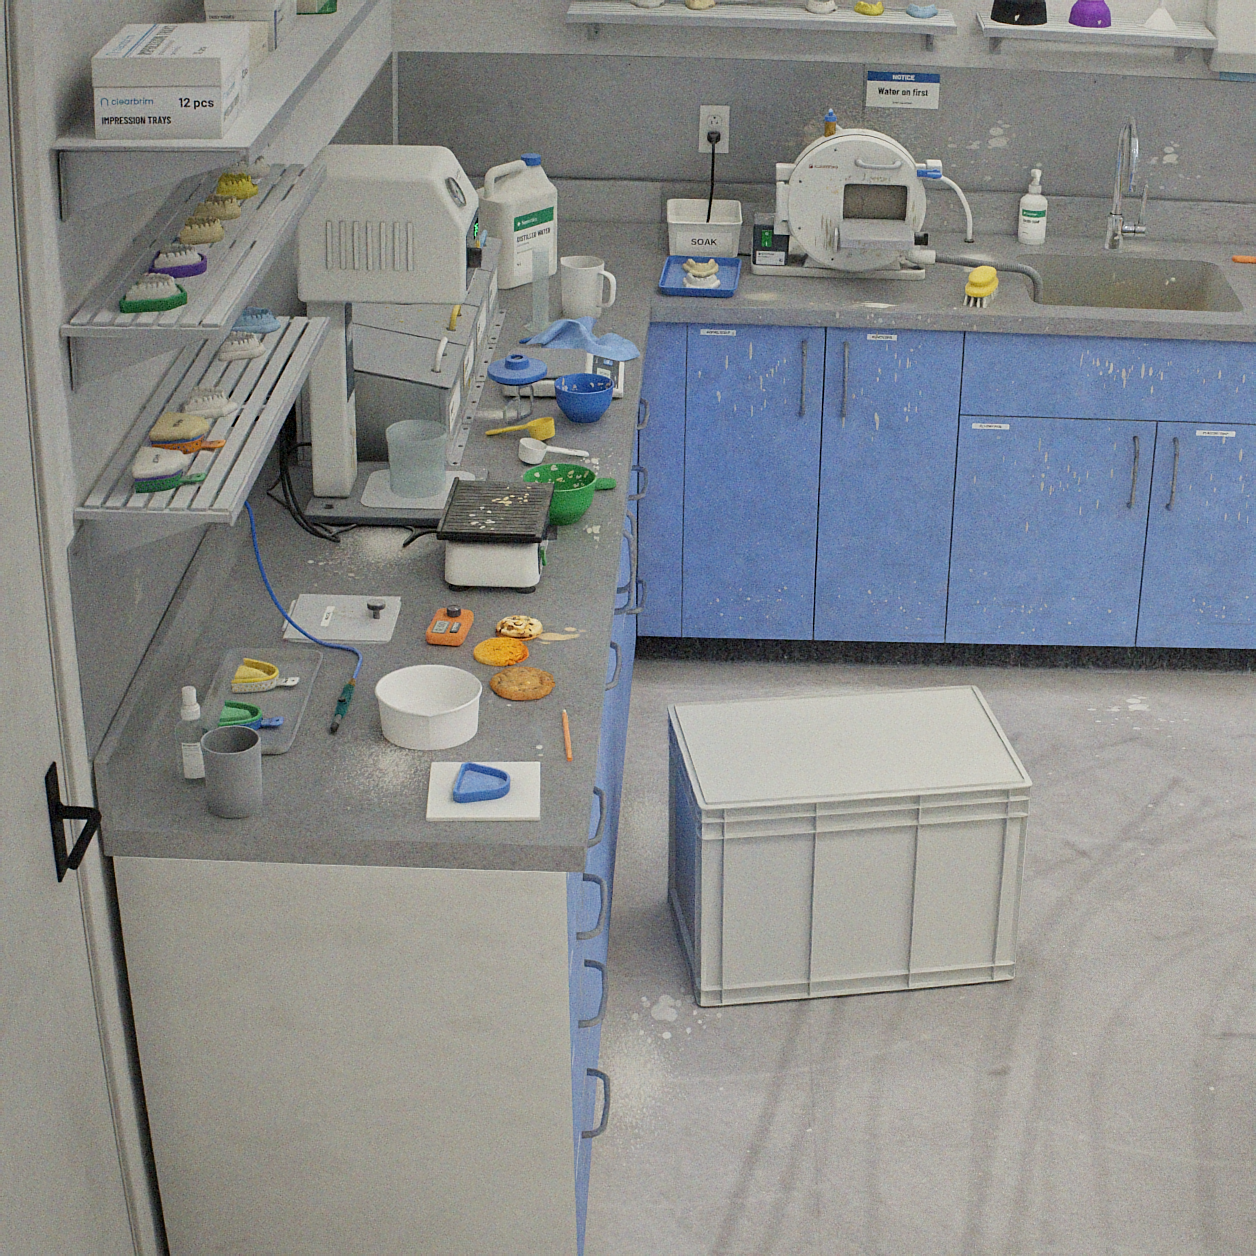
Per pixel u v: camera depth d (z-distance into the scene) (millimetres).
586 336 4756
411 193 3763
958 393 5309
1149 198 5817
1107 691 5610
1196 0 5630
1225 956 4598
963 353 5282
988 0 5591
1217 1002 4450
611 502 4135
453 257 3812
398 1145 3256
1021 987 4460
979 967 4436
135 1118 3210
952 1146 4001
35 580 2737
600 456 4326
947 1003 4396
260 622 3616
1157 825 5050
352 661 3520
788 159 5699
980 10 5599
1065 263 5678
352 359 3997
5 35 2511
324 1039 3176
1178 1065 4257
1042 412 5344
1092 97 5701
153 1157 3311
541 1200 3312
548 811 3163
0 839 2594
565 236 5573
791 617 5491
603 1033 4230
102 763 2986
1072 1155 3998
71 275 2845
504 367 4406
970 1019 4353
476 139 5612
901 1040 4278
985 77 5660
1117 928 4669
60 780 2856
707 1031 4261
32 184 2608
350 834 3069
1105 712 5512
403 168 3798
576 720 3403
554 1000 3178
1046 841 4961
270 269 4139
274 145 4140
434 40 5512
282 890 3079
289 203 3300
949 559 5486
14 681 2653
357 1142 3249
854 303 5231
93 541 2957
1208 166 5792
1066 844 4955
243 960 3117
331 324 3894
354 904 3095
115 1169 3091
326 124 4674
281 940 3109
